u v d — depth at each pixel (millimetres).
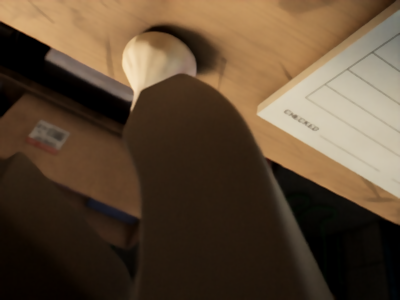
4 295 59
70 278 75
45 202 84
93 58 187
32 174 86
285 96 165
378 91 151
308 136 181
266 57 160
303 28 145
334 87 155
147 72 149
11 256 64
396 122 161
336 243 2140
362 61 142
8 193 71
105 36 174
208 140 52
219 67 171
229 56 165
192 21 155
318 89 158
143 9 157
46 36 183
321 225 2121
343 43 144
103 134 1102
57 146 1009
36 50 1627
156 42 153
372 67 143
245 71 169
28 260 67
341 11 136
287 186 1955
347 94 156
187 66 157
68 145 1027
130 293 101
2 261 62
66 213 92
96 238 101
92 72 1235
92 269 86
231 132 51
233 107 63
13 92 1089
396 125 162
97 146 1068
